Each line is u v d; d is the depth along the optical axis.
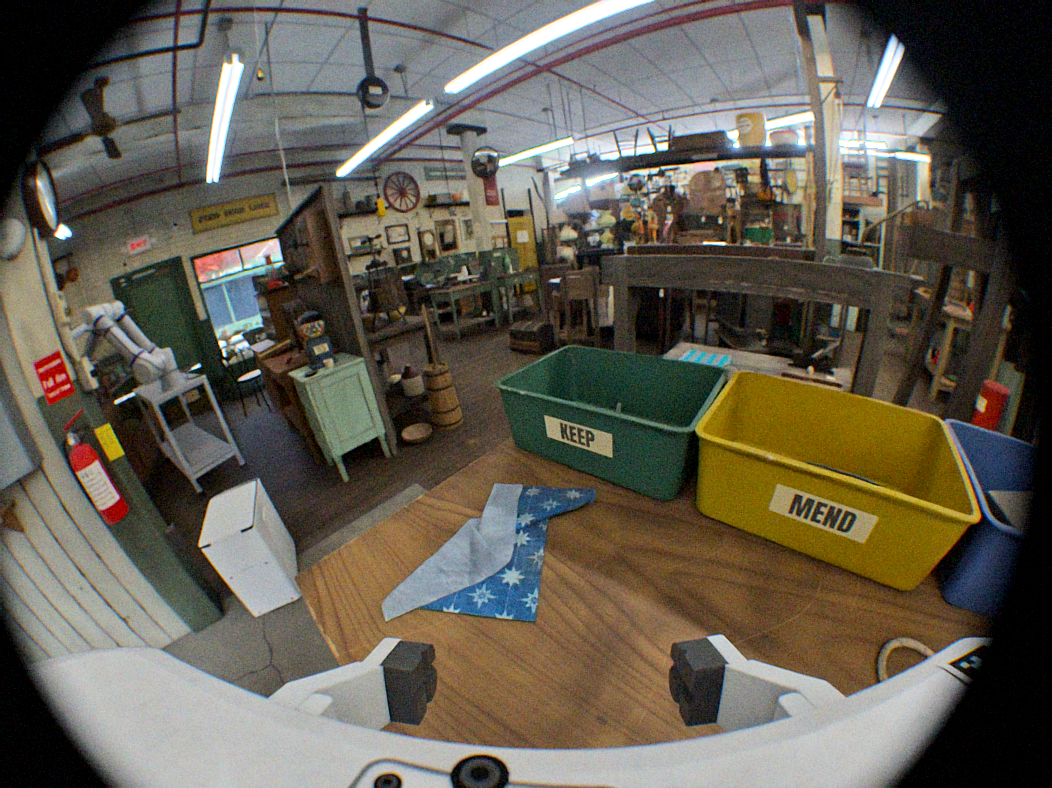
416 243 6.267
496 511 0.538
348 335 2.270
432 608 0.399
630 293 0.807
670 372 0.658
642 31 1.916
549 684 0.300
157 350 2.429
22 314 0.546
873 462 0.414
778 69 2.566
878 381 2.299
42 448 0.679
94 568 0.846
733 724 0.058
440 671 0.326
